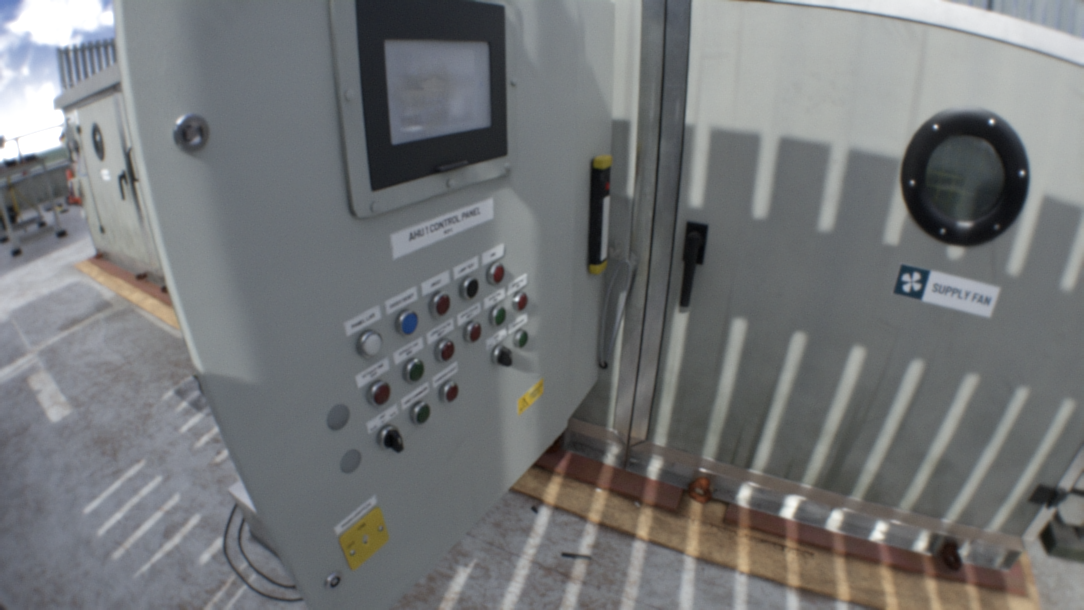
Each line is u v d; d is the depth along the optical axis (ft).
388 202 1.516
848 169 2.370
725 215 2.833
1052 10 6.417
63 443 4.123
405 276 1.701
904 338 2.552
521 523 3.693
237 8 0.947
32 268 9.432
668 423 3.658
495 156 1.897
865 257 2.507
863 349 2.713
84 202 8.803
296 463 1.473
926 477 2.771
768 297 2.903
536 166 2.206
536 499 3.907
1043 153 1.746
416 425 1.955
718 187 2.784
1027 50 1.590
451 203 1.801
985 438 2.459
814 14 2.113
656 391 3.593
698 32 2.452
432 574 3.261
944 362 2.464
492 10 1.639
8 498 3.293
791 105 2.385
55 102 7.594
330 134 1.291
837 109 2.270
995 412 2.372
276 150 1.166
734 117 2.567
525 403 2.701
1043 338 2.066
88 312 7.041
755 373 3.148
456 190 1.805
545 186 2.314
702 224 2.902
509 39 1.770
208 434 4.489
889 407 2.753
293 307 1.343
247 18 0.978
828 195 2.483
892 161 2.227
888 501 2.984
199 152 0.994
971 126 1.910
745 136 2.582
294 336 1.369
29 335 6.280
